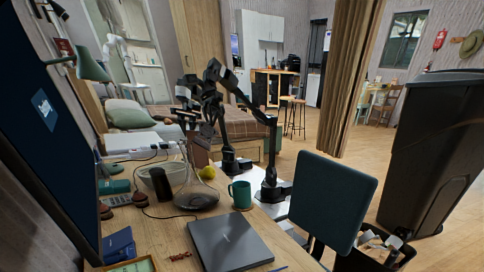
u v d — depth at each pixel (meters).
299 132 4.674
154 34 4.216
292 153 3.843
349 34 2.513
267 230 0.840
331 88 2.907
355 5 2.374
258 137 3.144
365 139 4.808
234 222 0.829
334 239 0.973
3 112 0.243
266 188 1.327
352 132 5.222
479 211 2.614
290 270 0.691
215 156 3.010
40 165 0.274
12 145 0.234
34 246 0.516
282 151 3.897
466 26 4.403
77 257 0.711
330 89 2.912
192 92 1.079
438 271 1.815
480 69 1.342
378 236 1.294
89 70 0.903
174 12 3.981
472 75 1.294
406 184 1.855
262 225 0.862
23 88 0.331
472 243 2.130
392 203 2.049
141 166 1.236
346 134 3.021
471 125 1.403
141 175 1.014
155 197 0.987
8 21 0.387
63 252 0.628
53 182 0.289
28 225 0.538
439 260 1.919
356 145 4.425
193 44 3.861
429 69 5.043
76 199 0.346
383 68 5.830
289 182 1.461
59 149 0.368
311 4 7.040
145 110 3.234
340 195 0.866
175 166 1.126
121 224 0.826
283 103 6.870
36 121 0.324
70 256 0.688
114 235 0.685
